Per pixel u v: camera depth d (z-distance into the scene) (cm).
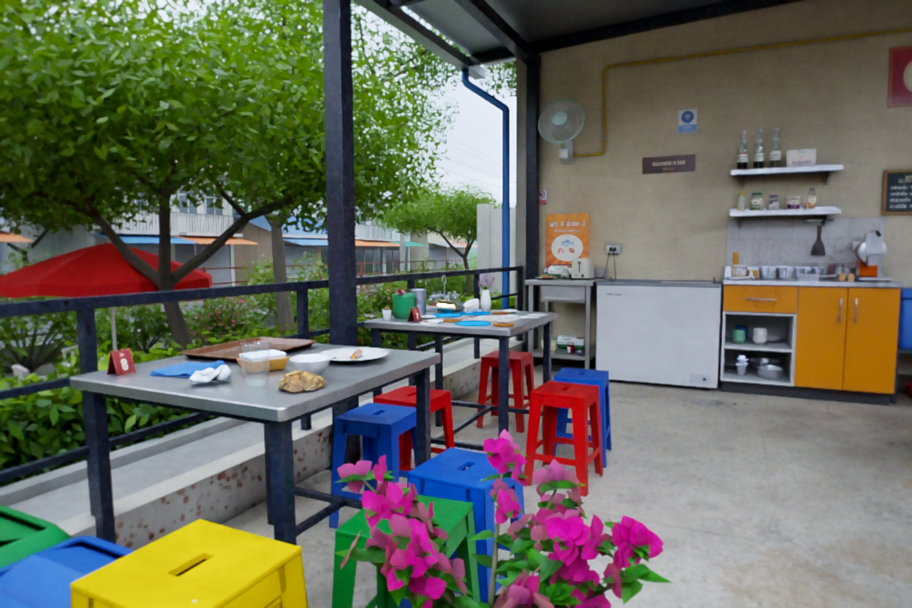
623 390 463.1
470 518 149.5
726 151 490.0
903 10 429.5
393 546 74.7
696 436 346.4
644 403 423.0
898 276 445.8
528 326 287.7
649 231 522.2
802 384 425.9
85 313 187.1
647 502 255.6
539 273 569.3
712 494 263.2
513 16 483.8
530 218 554.9
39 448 279.7
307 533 228.6
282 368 174.8
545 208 561.2
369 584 193.1
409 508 89.7
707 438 342.5
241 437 349.7
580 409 262.0
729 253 495.5
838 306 411.9
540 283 509.1
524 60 530.6
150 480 282.7
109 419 324.2
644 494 264.1
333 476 232.1
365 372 170.6
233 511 242.0
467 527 147.2
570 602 70.7
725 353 501.9
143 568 96.1
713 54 486.3
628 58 517.0
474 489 162.1
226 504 238.5
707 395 445.0
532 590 68.1
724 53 484.0
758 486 271.4
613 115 526.8
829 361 417.2
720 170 493.3
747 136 482.2
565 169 549.7
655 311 465.3
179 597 88.0
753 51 474.8
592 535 70.5
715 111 490.9
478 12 422.9
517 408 347.0
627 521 68.7
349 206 286.3
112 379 161.6
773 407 409.0
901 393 445.0
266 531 230.2
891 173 441.1
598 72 529.1
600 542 71.1
